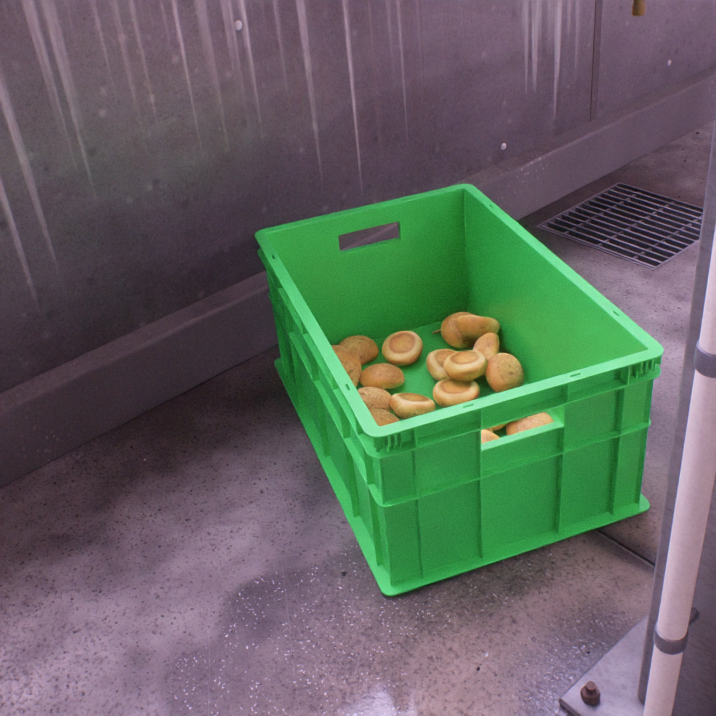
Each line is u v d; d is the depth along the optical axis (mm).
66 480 1418
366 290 1599
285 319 1466
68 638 1154
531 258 1371
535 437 1121
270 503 1334
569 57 2011
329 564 1223
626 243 1904
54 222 1358
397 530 1125
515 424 1374
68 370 1444
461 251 1623
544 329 1391
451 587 1171
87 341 1474
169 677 1091
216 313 1565
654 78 2264
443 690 1043
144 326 1538
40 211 1336
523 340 1480
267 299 1629
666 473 1312
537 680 1043
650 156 2274
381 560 1196
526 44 1901
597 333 1229
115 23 1302
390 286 1612
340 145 1671
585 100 2110
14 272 1346
